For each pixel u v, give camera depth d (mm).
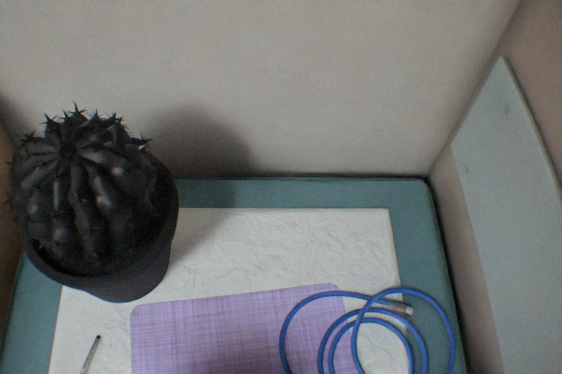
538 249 492
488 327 619
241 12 560
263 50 613
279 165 839
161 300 647
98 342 606
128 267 514
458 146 709
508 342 544
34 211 441
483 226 626
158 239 535
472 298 674
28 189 445
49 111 700
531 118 517
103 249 484
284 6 554
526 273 514
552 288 462
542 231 485
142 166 498
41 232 466
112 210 450
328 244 706
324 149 801
